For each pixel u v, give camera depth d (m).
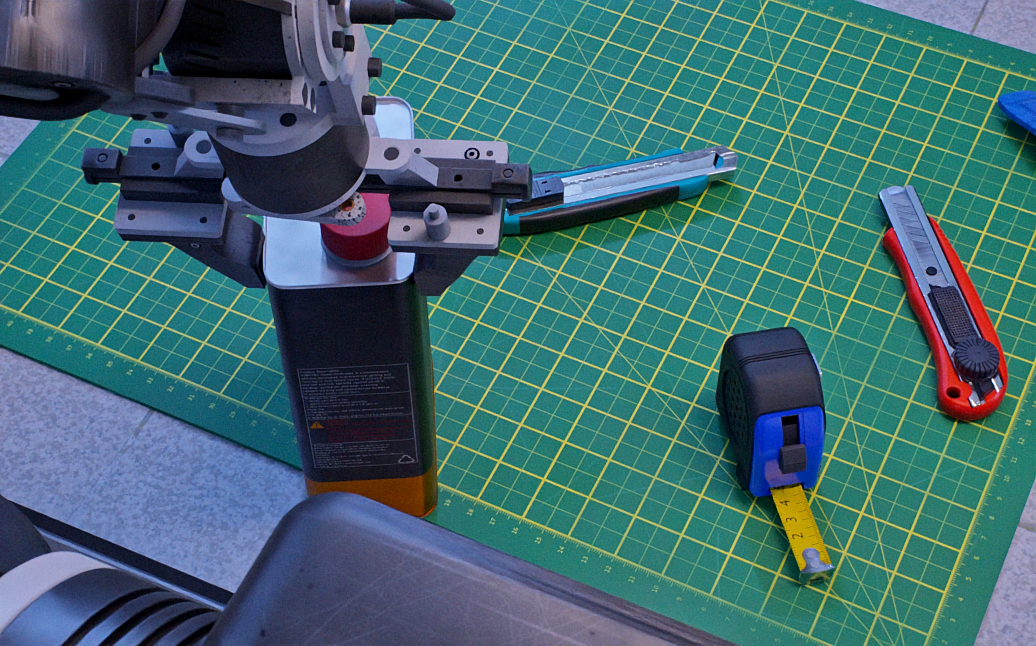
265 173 0.655
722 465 0.934
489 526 0.913
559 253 1.020
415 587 0.327
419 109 1.088
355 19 0.604
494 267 1.014
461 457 0.938
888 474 0.930
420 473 0.884
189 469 0.939
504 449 0.941
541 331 0.987
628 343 0.981
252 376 0.970
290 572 0.330
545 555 0.903
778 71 1.104
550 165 1.060
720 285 1.005
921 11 1.138
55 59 0.518
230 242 0.760
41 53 0.516
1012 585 0.895
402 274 0.767
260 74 0.596
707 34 1.124
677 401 0.958
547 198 1.020
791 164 1.059
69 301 1.002
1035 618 0.884
